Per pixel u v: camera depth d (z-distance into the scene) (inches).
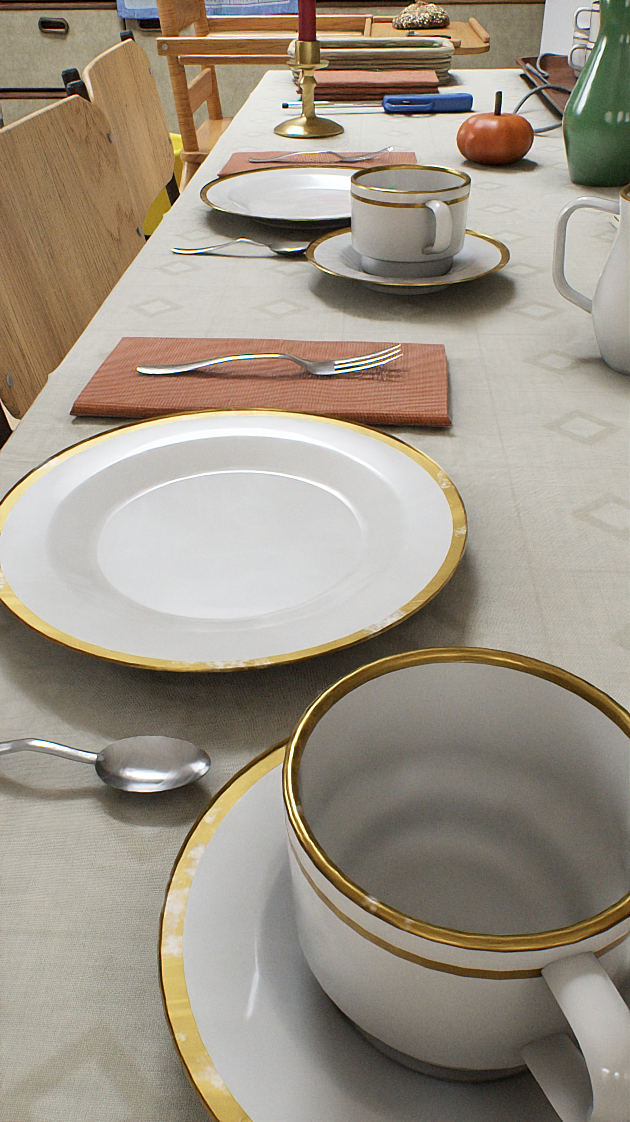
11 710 12.21
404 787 9.54
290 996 8.35
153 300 25.12
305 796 8.27
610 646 13.13
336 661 12.94
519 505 16.26
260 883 9.20
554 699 8.74
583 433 18.46
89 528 15.13
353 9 124.16
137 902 9.83
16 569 13.64
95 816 10.76
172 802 10.92
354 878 9.24
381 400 19.02
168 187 59.36
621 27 31.85
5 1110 8.13
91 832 10.56
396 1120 7.39
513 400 19.73
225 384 19.78
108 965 9.24
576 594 14.13
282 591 13.80
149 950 9.37
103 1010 8.86
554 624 13.55
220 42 64.26
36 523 14.72
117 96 49.35
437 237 23.24
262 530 15.16
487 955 6.39
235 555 14.58
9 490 15.34
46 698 12.39
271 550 14.69
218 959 8.49
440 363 20.58
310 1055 7.83
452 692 9.13
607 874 8.55
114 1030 8.70
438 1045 7.25
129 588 13.90
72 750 11.12
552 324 23.31
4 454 18.05
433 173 25.82
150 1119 8.05
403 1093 7.71
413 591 13.06
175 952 8.51
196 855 9.38
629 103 32.55
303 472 16.59
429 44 58.86
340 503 15.83
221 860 9.36
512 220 31.16
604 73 32.50
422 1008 6.99
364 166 36.48
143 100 54.05
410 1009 7.07
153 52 128.54
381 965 6.91
